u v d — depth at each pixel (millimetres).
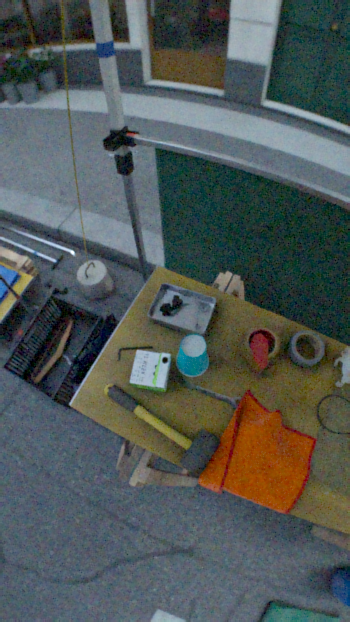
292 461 628
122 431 688
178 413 709
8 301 1511
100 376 752
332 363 765
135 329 815
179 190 848
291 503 589
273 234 826
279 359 773
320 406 711
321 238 746
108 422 697
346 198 616
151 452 691
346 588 883
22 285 1560
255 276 1031
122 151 786
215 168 721
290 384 741
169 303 810
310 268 859
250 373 756
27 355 1447
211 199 823
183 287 878
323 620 898
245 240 902
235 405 712
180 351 682
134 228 1103
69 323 1612
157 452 665
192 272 1201
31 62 2660
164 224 1016
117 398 700
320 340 757
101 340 1230
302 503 601
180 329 794
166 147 718
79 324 1646
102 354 780
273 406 715
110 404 718
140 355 728
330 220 685
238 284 914
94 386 739
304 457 648
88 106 2799
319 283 901
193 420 701
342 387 731
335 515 582
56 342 1593
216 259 1058
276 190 694
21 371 1439
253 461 623
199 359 675
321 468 637
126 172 849
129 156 816
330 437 672
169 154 745
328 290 910
